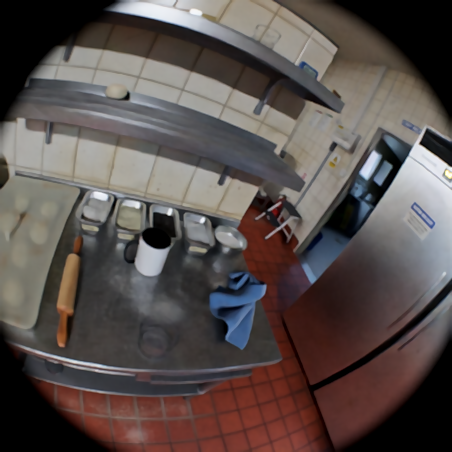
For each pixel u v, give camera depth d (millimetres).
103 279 530
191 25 322
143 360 418
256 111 694
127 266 605
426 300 766
